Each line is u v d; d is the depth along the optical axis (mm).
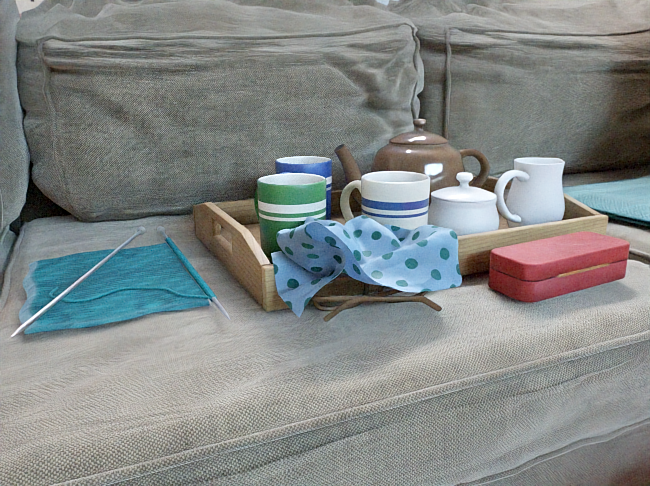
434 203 682
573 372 487
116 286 591
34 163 843
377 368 454
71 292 578
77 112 781
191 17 879
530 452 495
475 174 1133
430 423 433
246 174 891
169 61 792
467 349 474
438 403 438
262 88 850
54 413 392
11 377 442
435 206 680
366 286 532
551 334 503
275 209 615
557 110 1101
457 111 1050
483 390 454
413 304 558
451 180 769
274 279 532
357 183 676
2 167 771
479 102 1044
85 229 864
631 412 536
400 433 424
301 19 953
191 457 365
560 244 608
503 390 460
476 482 484
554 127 1122
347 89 907
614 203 886
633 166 1333
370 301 510
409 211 623
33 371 450
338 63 911
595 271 590
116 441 365
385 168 782
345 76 916
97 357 471
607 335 517
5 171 776
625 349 517
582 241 619
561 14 1215
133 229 860
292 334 502
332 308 536
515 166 731
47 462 346
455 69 1020
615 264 604
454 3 1179
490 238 636
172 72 816
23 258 742
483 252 636
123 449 362
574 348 500
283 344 486
